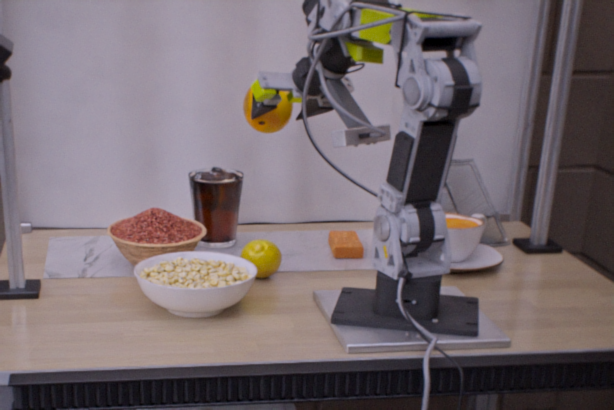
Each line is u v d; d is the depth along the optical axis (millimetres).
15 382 1111
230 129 1660
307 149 1694
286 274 1469
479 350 1197
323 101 1441
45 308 1328
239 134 1669
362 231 1683
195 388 1138
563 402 2133
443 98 1100
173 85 1628
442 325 1221
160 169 1686
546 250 1569
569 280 1448
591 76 1880
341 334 1214
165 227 1453
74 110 1621
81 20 1564
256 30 1606
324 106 1450
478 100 1121
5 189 1314
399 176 1191
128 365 1150
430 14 1112
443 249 1240
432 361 1172
